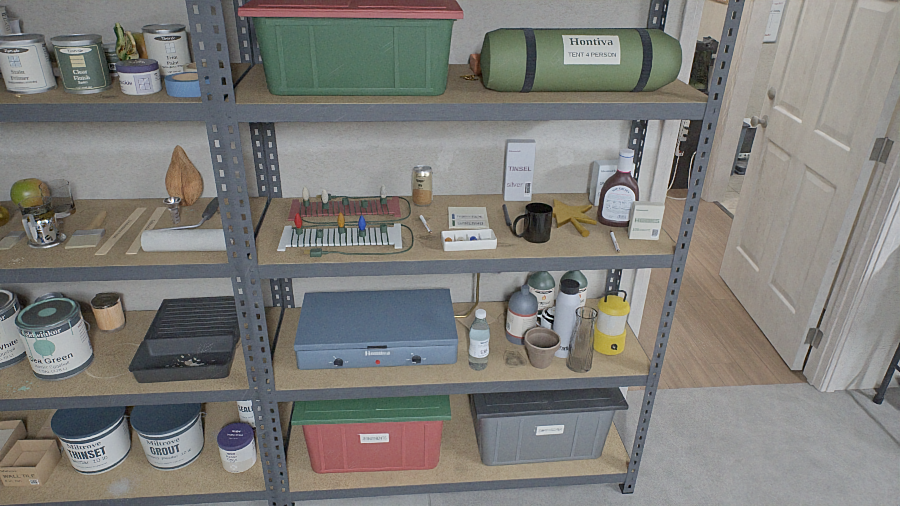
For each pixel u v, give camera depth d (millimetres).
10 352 1934
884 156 2336
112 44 1701
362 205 1964
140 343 2066
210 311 2148
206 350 2023
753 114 5211
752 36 4006
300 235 1803
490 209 2017
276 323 2182
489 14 1882
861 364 2685
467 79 1728
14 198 1883
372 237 1801
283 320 2198
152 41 1641
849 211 2469
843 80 2507
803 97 2785
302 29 1456
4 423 2239
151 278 1678
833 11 2589
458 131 2044
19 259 1672
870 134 2338
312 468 2147
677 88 1692
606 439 2318
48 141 1945
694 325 3156
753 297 3192
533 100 1552
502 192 2160
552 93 1617
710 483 2273
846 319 2561
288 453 2227
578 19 1912
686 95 1627
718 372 2832
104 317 2074
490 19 1889
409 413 2022
